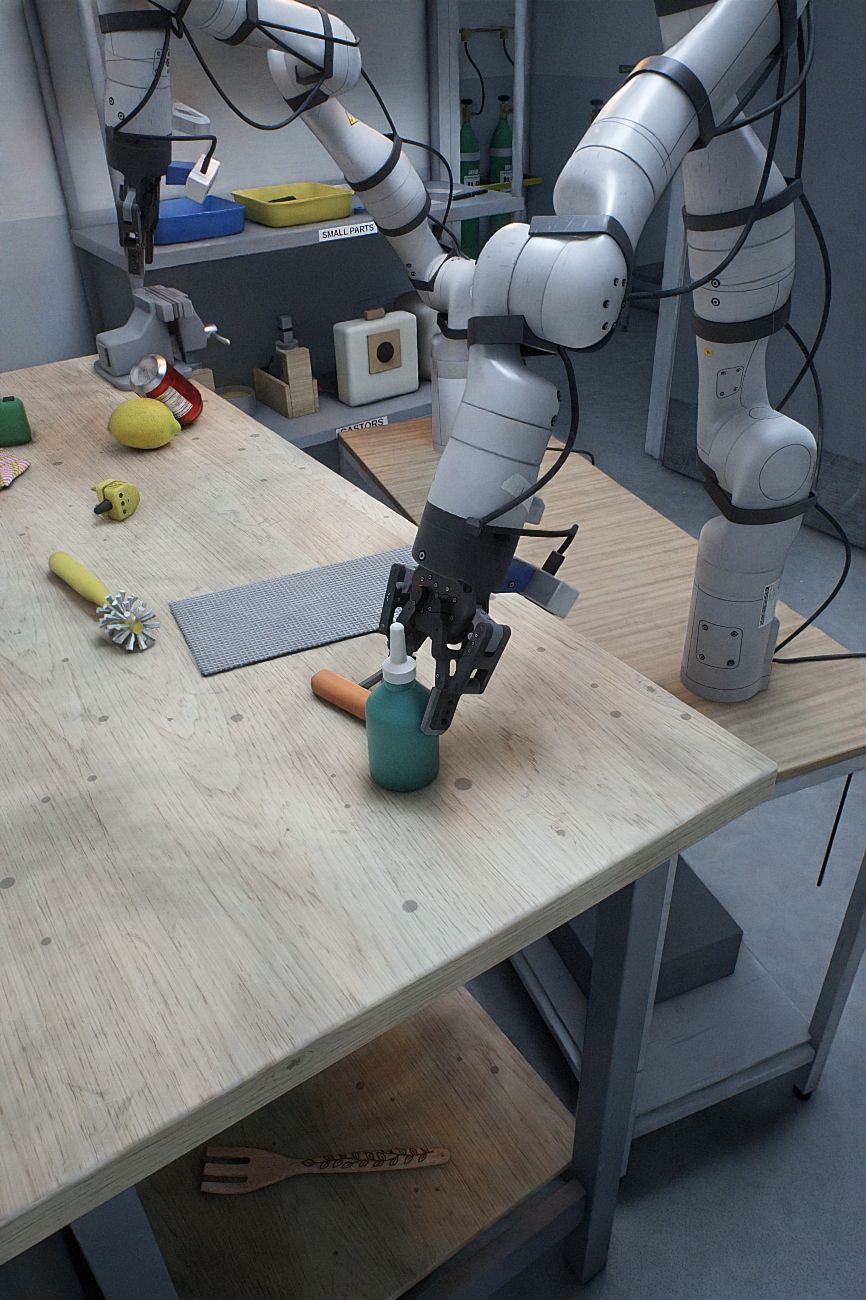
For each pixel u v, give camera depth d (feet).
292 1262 3.563
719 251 2.742
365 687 2.864
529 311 2.136
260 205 6.479
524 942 2.242
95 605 3.383
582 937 4.739
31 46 6.082
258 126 3.797
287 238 6.369
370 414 7.455
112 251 6.052
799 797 6.688
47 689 2.970
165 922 2.198
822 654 3.875
